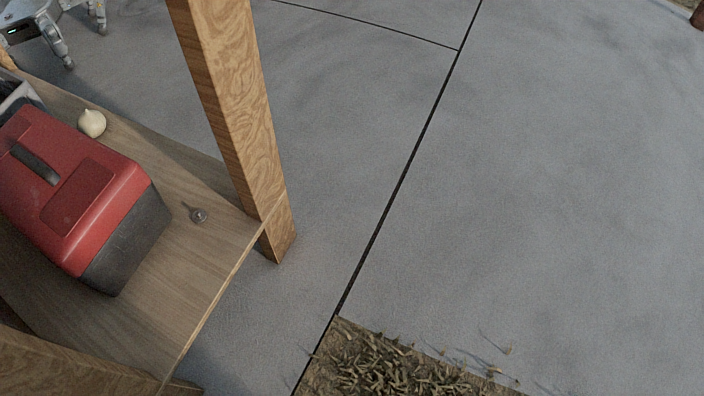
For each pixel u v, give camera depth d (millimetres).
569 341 762
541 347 759
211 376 729
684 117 1187
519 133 1101
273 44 1324
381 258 883
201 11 332
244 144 518
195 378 725
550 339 768
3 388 239
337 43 1325
